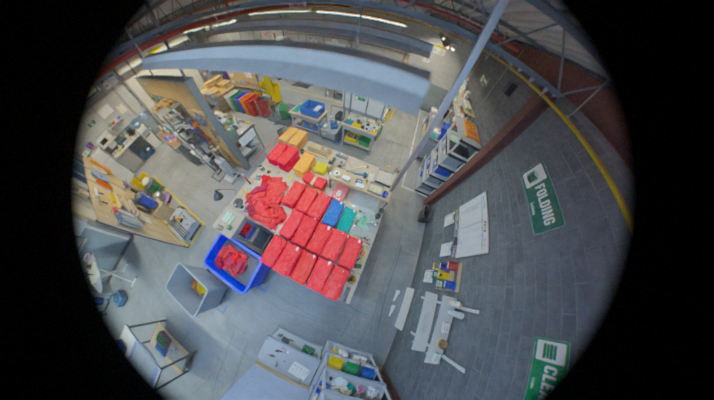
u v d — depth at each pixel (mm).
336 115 4458
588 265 407
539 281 701
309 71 420
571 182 676
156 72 2519
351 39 4502
